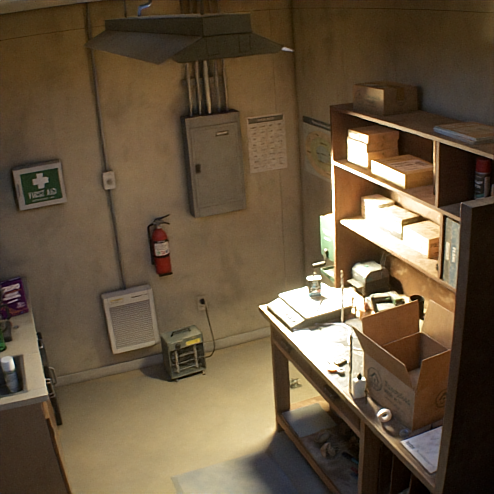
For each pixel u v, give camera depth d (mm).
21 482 2910
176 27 1451
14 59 3657
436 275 2769
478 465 1692
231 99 4232
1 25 3561
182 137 4198
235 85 4209
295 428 3604
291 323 3274
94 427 3987
